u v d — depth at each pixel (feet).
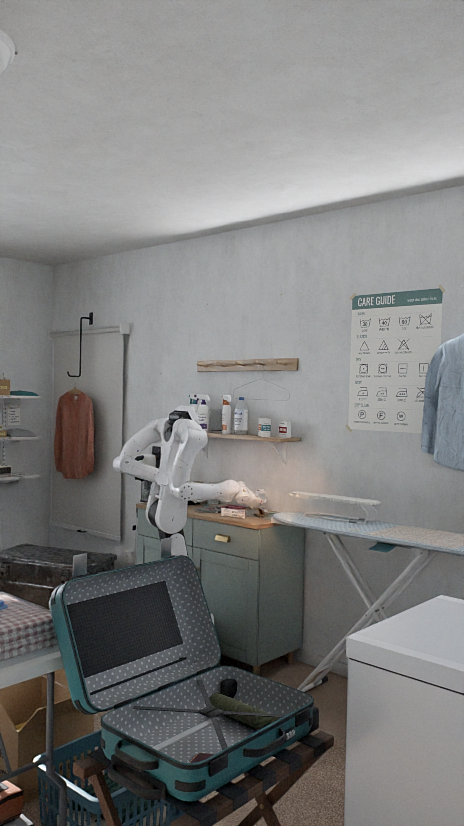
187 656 7.279
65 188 11.113
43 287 17.575
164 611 7.313
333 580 12.091
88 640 6.543
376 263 11.510
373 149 9.119
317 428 12.309
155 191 11.172
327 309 12.162
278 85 7.327
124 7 5.923
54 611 6.298
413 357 11.061
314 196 11.262
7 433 16.394
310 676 10.775
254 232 13.273
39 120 8.392
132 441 11.818
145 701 6.335
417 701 5.361
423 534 9.864
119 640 6.780
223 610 11.992
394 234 11.288
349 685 5.780
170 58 6.794
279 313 12.873
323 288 12.217
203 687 6.673
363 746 5.689
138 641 6.928
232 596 11.852
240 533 11.696
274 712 6.697
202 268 14.204
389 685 5.526
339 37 6.337
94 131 8.703
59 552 15.889
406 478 11.155
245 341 13.432
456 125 8.278
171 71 7.064
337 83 7.252
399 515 11.239
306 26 6.163
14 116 8.287
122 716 6.134
